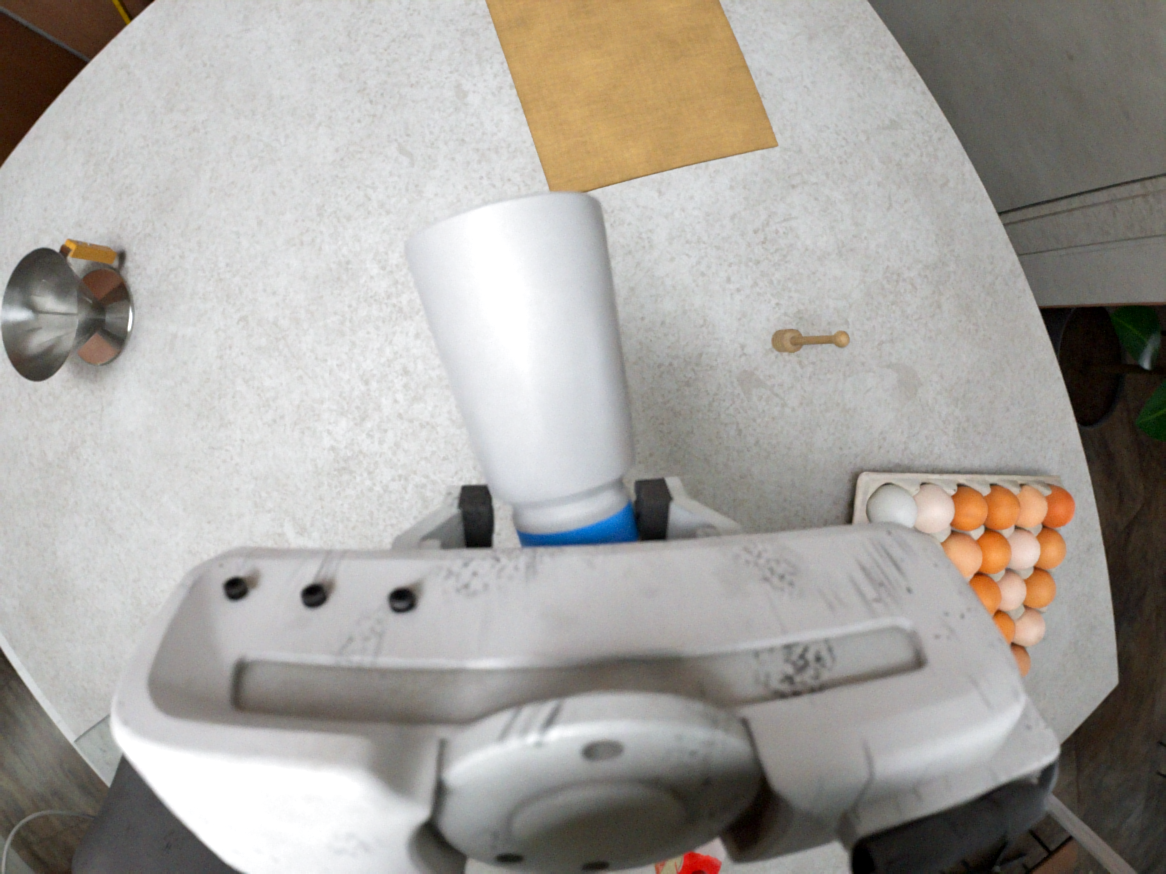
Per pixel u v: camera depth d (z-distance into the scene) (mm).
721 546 133
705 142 439
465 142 430
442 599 116
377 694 94
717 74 431
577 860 88
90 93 385
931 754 76
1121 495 1363
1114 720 1539
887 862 68
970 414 494
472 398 152
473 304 141
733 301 463
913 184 459
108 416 434
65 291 380
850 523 498
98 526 447
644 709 76
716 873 477
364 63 412
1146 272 570
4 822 1263
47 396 425
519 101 428
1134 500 1374
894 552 128
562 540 159
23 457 430
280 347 441
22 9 556
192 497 451
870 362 478
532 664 102
